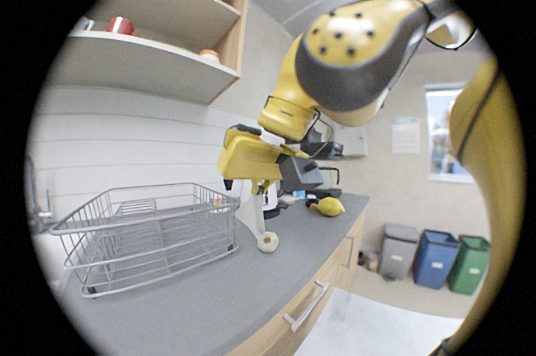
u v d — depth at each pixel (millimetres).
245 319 137
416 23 55
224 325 125
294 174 187
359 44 72
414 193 1158
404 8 54
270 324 193
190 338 100
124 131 395
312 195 668
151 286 159
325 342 156
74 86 214
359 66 78
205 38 501
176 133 547
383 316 181
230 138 197
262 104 906
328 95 107
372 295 902
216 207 221
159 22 343
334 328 180
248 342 156
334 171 1782
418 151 1109
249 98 824
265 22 841
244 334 125
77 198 276
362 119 167
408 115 1140
